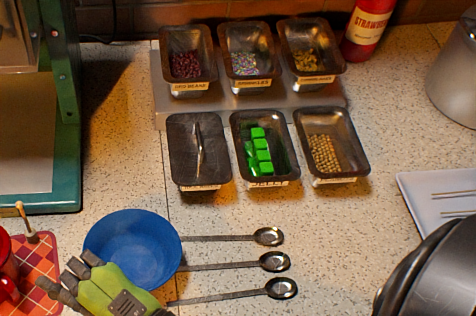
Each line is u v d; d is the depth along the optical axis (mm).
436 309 180
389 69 1142
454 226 198
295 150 1010
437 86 1054
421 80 1121
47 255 871
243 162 909
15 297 768
